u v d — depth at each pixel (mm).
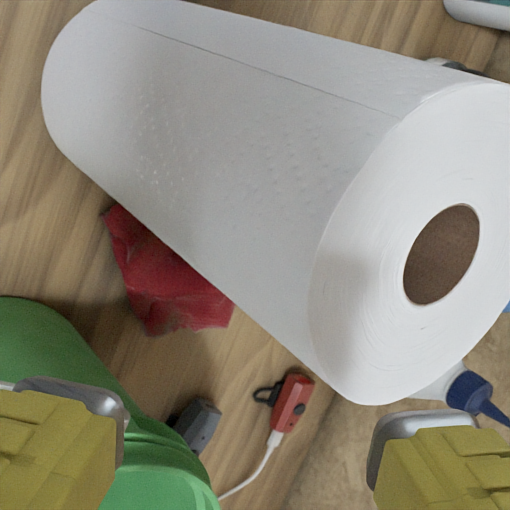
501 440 102
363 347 229
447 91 197
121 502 436
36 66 393
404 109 192
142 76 296
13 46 380
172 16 327
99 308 496
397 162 196
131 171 297
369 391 243
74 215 451
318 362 218
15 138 404
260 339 616
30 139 410
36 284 456
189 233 263
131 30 333
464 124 208
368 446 693
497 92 212
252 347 614
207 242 250
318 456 746
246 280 232
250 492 715
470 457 98
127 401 378
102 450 95
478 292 258
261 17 469
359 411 710
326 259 196
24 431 91
